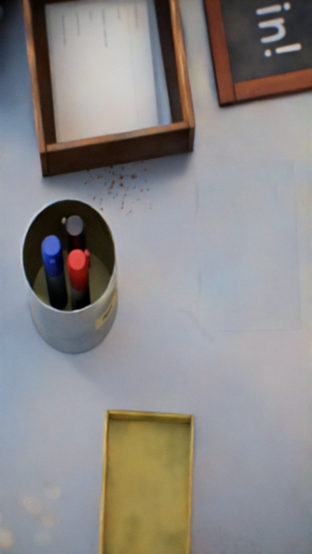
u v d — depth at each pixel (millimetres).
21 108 1315
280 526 1233
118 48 1317
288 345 1268
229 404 1256
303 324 1273
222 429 1251
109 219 1292
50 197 1296
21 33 1331
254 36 1326
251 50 1322
